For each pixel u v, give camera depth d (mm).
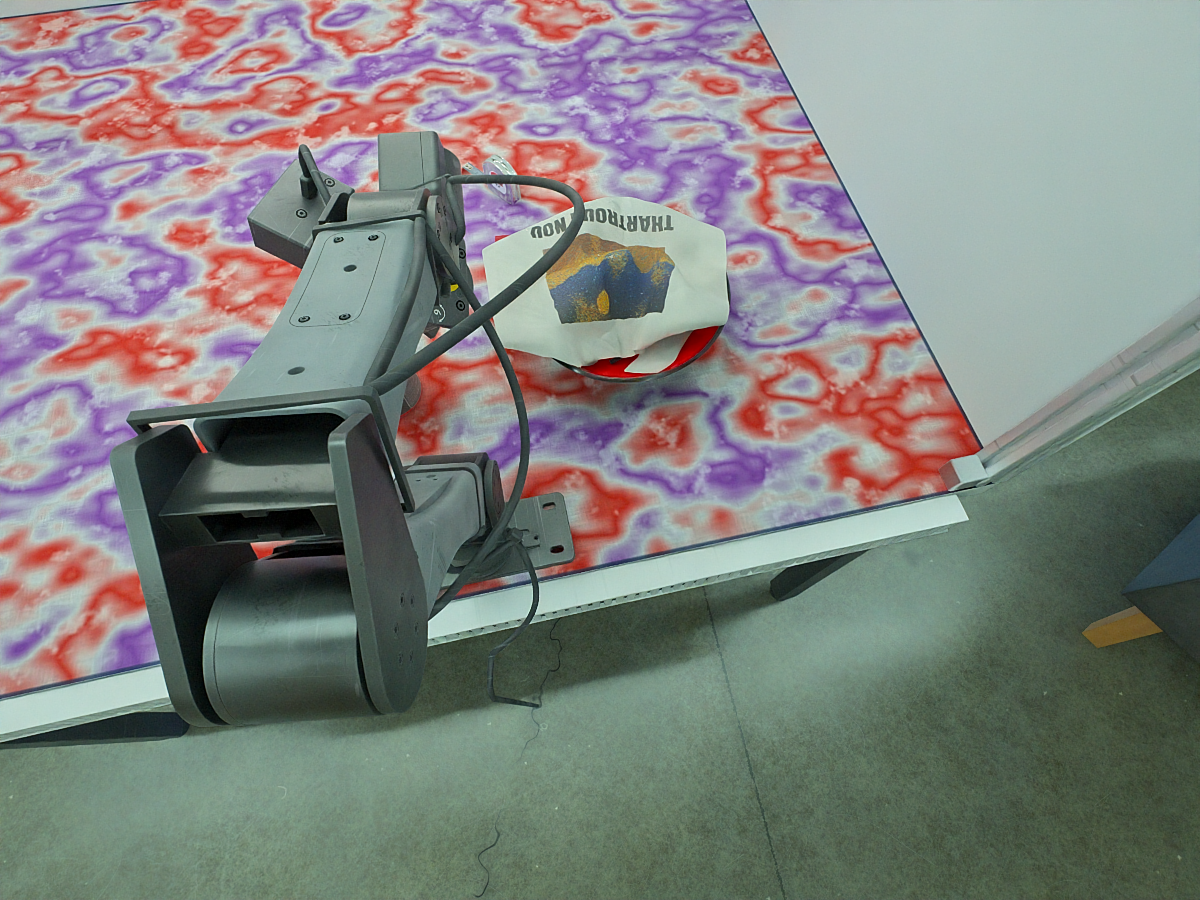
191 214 793
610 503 621
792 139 841
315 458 221
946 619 1260
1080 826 1106
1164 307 435
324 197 382
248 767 1159
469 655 1239
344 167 827
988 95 548
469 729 1182
